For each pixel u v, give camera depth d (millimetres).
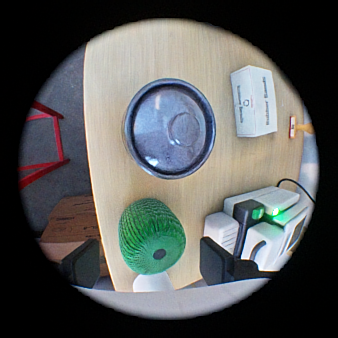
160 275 191
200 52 177
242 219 207
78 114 847
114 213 176
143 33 143
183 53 169
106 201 169
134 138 103
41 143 786
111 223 177
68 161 845
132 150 101
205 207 238
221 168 235
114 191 171
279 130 289
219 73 197
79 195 939
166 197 203
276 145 294
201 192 228
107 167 162
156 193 195
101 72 138
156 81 98
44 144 795
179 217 220
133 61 148
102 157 157
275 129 217
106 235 177
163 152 108
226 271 66
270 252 170
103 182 163
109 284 556
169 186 201
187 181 212
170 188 202
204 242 95
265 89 189
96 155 154
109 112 150
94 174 157
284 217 200
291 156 338
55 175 859
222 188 246
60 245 471
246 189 276
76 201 841
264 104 194
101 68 137
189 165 127
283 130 297
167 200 204
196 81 184
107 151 158
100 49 131
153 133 101
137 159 104
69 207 758
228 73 203
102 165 159
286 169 338
